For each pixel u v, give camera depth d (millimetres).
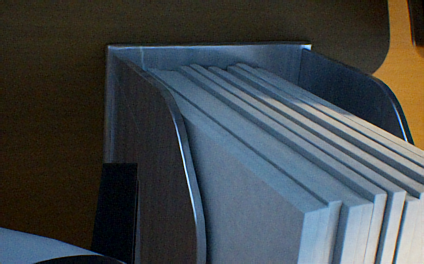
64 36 177
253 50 201
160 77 180
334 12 213
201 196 144
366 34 222
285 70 209
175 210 148
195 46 192
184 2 189
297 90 182
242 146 136
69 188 193
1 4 167
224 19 196
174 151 146
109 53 181
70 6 175
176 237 149
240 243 129
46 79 179
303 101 167
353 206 112
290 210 111
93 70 184
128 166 76
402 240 120
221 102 165
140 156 167
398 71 233
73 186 194
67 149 189
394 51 229
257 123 151
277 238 116
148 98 158
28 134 182
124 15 183
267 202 118
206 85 175
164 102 149
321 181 121
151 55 187
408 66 235
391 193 116
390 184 119
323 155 132
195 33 194
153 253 164
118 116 181
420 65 237
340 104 193
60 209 195
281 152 134
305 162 131
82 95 185
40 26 174
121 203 70
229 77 185
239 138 140
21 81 176
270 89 176
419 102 243
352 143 145
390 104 173
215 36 197
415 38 207
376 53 226
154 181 159
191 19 192
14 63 174
